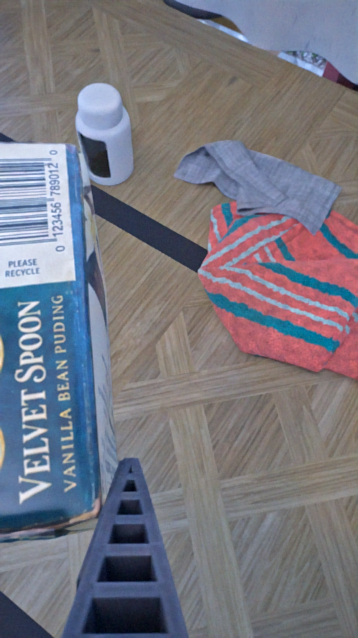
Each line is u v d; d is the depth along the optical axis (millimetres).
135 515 88
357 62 612
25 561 376
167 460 413
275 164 558
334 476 412
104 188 543
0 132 574
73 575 373
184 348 460
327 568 381
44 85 613
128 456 413
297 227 493
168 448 418
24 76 618
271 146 580
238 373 450
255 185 535
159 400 436
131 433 422
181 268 499
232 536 389
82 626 59
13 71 622
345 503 403
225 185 545
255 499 402
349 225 525
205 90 619
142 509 90
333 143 585
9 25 661
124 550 76
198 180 549
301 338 421
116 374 446
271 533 391
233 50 655
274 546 387
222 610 366
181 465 412
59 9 681
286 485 407
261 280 440
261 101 613
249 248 469
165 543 385
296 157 573
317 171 564
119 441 419
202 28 673
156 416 430
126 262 500
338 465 416
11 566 374
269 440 424
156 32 666
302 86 628
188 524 391
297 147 580
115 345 459
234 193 543
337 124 599
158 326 469
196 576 375
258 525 393
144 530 84
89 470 96
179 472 409
